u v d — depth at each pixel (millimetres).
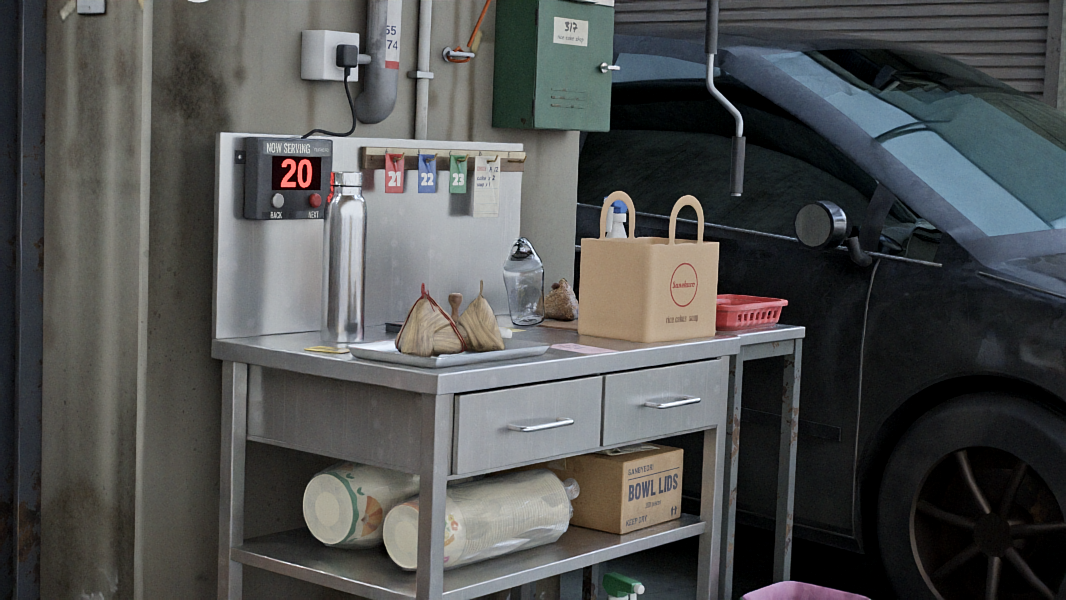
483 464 2525
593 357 2711
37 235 2864
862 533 3999
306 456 3031
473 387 2485
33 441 2894
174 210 2749
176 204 2751
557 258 3553
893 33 6476
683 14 7072
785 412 3285
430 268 3113
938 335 3766
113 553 2795
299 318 2865
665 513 3047
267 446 2954
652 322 2905
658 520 3030
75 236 2819
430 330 2550
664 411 2892
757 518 4214
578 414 2700
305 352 2607
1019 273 3713
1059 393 3544
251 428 2747
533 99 3279
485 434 2522
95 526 2822
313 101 2968
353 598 3158
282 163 2758
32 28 2821
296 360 2610
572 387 2681
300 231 2850
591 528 2976
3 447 2937
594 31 3405
